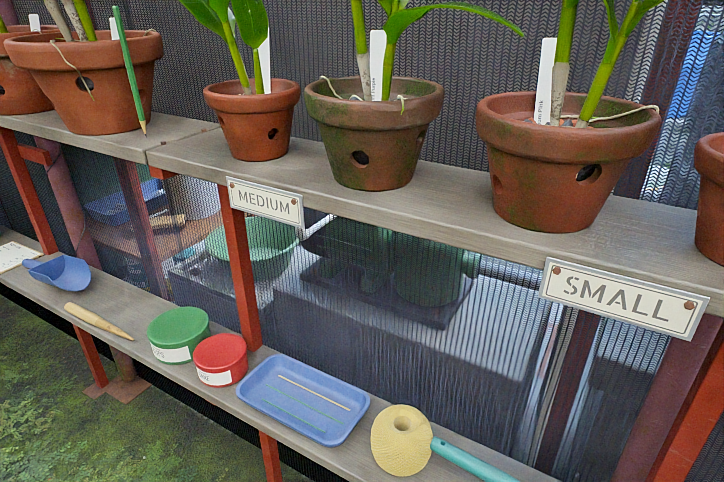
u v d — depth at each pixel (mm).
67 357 1456
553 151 301
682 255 325
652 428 522
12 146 991
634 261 318
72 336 1533
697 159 305
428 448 590
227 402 717
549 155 304
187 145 557
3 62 642
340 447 646
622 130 291
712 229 309
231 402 717
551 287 343
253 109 457
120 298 958
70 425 1230
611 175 322
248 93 493
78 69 526
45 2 562
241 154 498
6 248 1136
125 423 1235
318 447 646
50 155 996
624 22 286
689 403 447
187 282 1009
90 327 878
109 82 559
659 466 490
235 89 525
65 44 510
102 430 1216
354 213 415
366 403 682
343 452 639
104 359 1447
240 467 1120
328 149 425
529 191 336
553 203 334
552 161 306
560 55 318
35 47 508
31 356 1461
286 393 730
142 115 571
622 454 575
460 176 462
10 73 654
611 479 602
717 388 422
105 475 1102
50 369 1411
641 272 308
